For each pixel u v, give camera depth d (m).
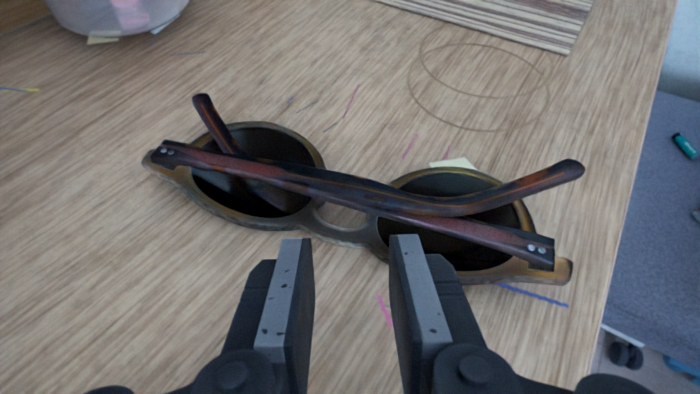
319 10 0.250
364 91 0.202
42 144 0.181
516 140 0.180
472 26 0.234
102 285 0.140
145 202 0.161
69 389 0.120
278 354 0.066
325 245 0.148
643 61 0.213
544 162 0.171
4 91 0.204
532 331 0.128
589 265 0.142
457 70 0.211
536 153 0.175
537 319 0.131
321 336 0.128
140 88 0.205
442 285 0.084
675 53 0.689
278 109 0.194
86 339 0.128
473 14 0.242
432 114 0.190
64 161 0.175
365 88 0.203
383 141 0.180
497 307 0.133
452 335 0.071
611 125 0.185
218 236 0.151
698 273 0.442
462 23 0.236
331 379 0.120
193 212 0.158
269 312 0.073
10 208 0.160
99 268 0.144
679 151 0.544
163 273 0.142
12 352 0.126
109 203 0.161
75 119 0.191
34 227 0.154
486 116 0.189
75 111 0.195
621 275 0.440
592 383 0.056
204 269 0.143
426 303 0.073
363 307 0.134
